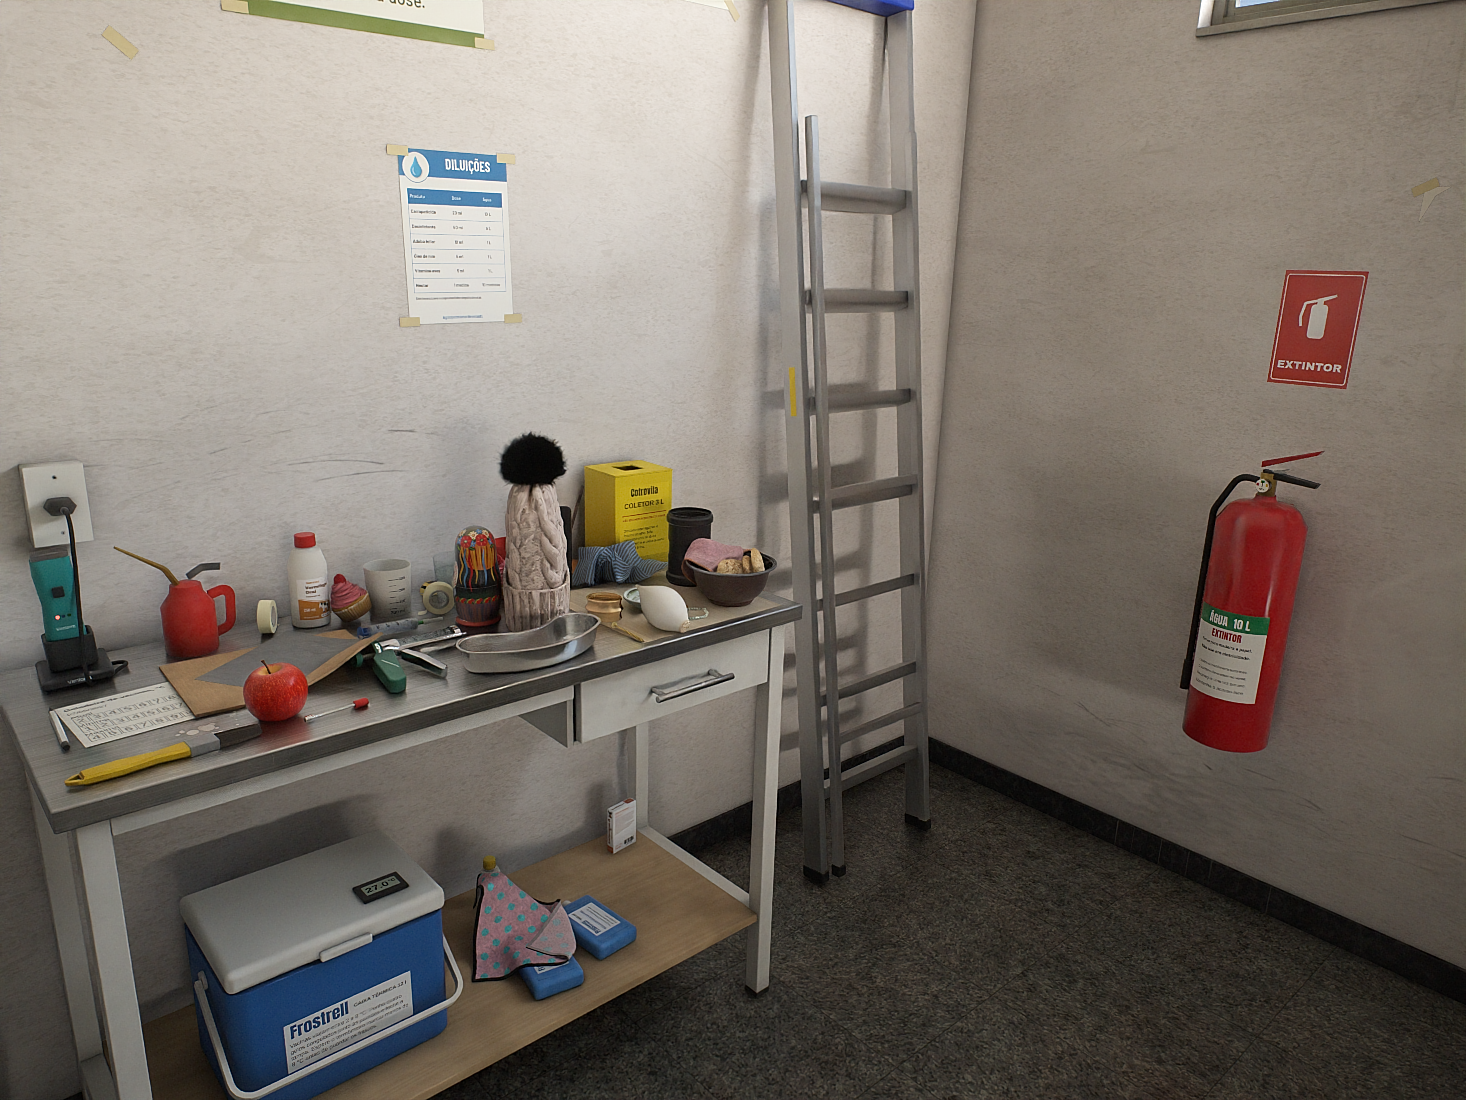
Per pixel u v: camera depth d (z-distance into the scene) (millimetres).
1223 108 2233
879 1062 1950
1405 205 2011
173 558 1649
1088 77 2447
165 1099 1571
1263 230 2212
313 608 1699
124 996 1250
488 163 1854
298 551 1679
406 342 1827
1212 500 2387
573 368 2072
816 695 2414
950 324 2855
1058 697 2787
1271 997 2156
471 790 2136
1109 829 2720
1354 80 2041
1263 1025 2075
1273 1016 2101
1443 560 2059
